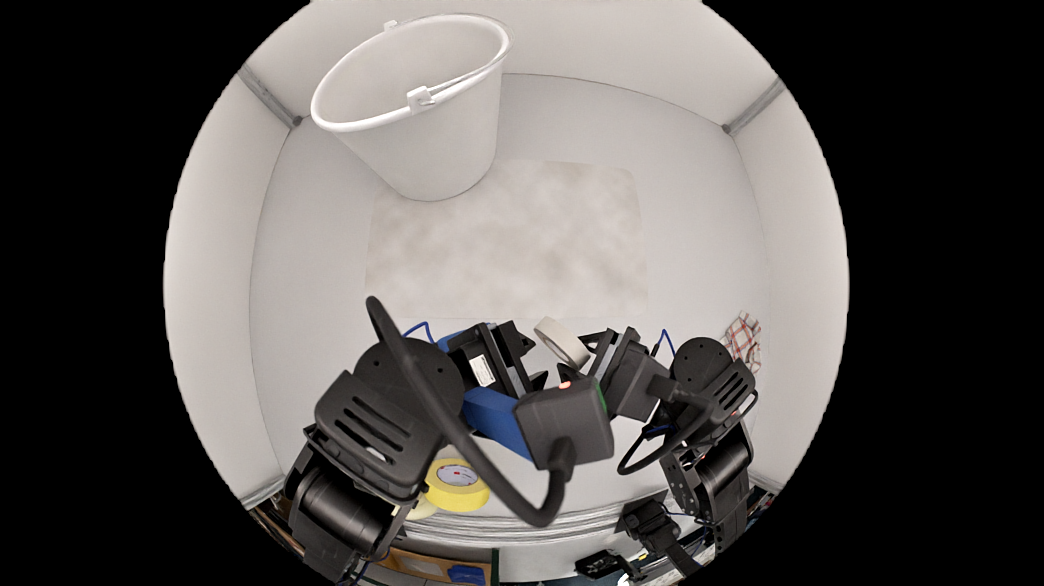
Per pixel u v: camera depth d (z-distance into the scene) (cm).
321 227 49.3
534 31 38.0
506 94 53.1
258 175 44.7
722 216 50.6
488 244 48.8
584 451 8.5
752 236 50.4
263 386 44.7
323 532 5.8
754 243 50.1
